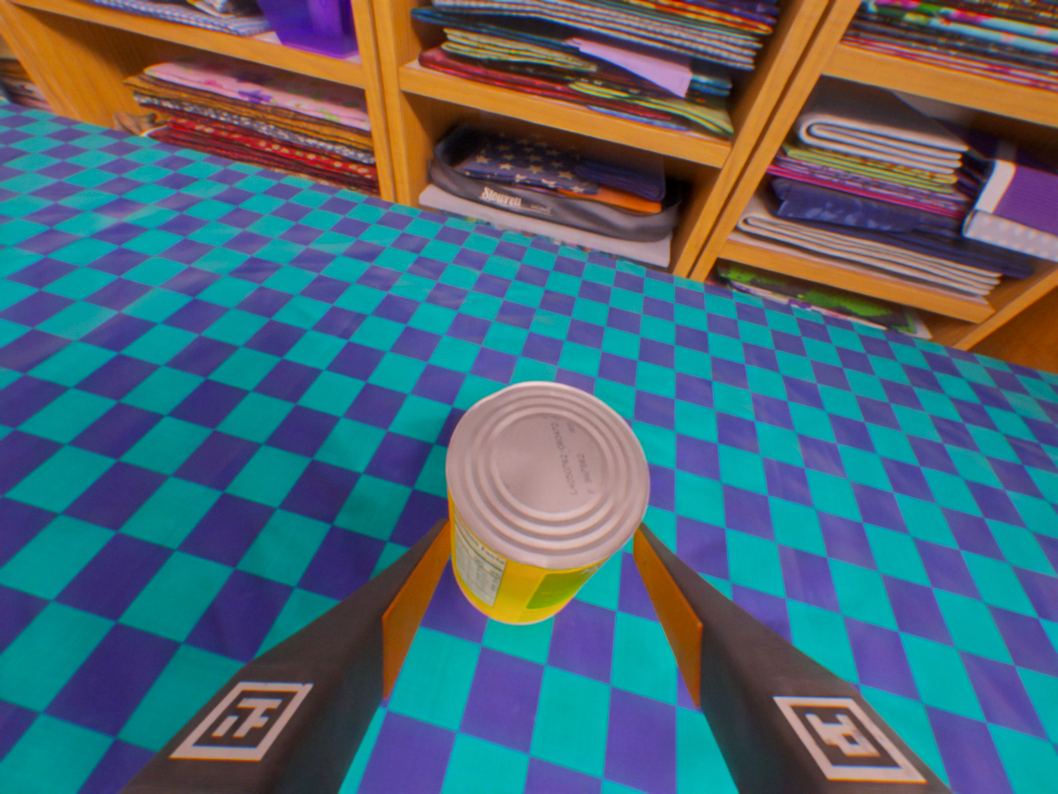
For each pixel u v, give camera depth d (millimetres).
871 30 365
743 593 224
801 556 243
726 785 171
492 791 160
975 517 281
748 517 255
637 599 214
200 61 578
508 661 188
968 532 272
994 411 360
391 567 112
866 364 378
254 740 58
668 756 175
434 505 232
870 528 263
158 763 55
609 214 546
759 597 224
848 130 424
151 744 155
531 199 556
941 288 517
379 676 89
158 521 206
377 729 167
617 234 564
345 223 406
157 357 270
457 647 189
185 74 543
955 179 426
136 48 648
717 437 294
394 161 536
